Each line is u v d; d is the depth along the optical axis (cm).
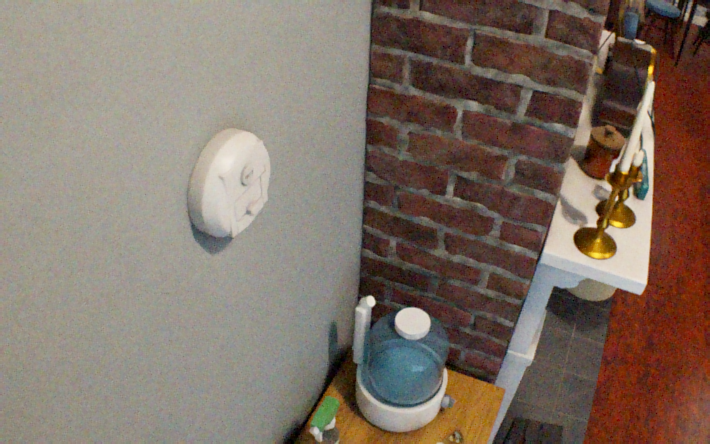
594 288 249.7
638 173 110.2
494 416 129.1
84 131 45.3
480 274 121.8
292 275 99.4
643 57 135.0
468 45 91.5
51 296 46.9
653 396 216.2
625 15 185.6
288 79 76.4
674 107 404.2
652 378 223.1
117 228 53.4
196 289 71.0
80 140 45.2
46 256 45.1
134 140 51.9
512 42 87.5
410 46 95.8
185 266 67.1
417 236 122.3
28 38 36.2
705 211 308.9
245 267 81.9
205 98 60.4
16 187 39.9
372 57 100.5
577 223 116.5
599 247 109.1
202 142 62.7
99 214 50.3
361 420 128.2
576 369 228.0
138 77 49.4
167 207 60.3
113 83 46.7
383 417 122.1
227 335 82.8
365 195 121.8
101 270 52.8
